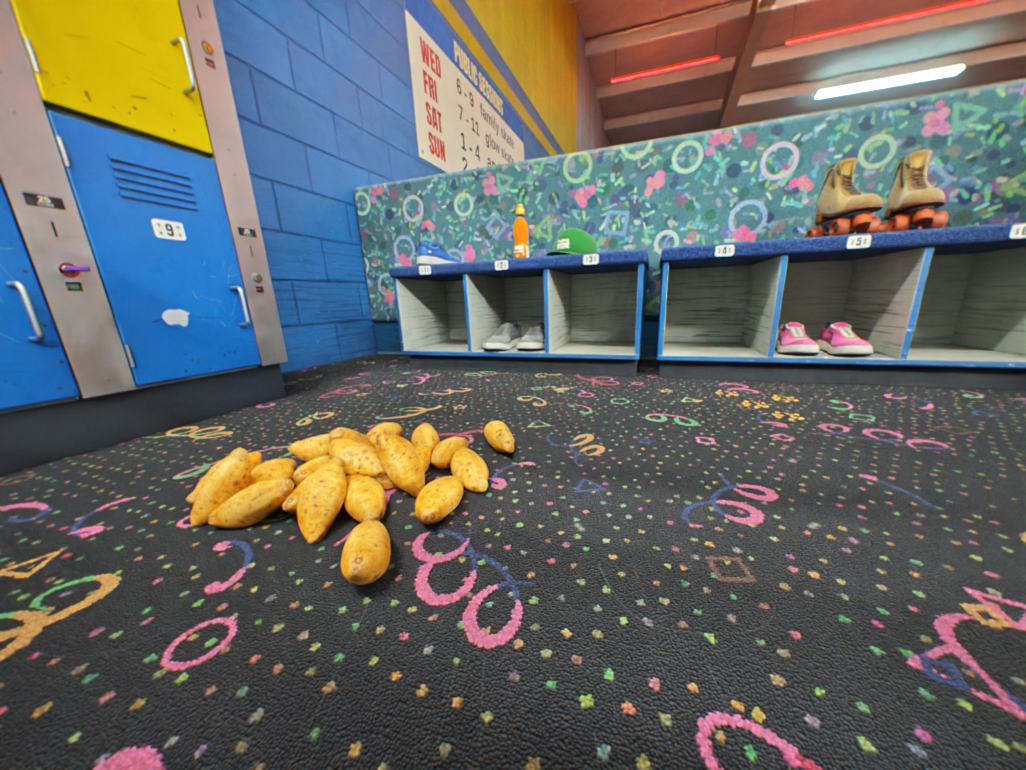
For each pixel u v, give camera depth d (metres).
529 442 0.768
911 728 0.250
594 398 1.084
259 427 0.920
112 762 0.246
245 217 1.041
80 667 0.312
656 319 1.650
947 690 0.273
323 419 0.967
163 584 0.403
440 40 2.618
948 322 1.304
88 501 0.586
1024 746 0.239
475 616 0.349
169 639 0.336
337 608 0.364
